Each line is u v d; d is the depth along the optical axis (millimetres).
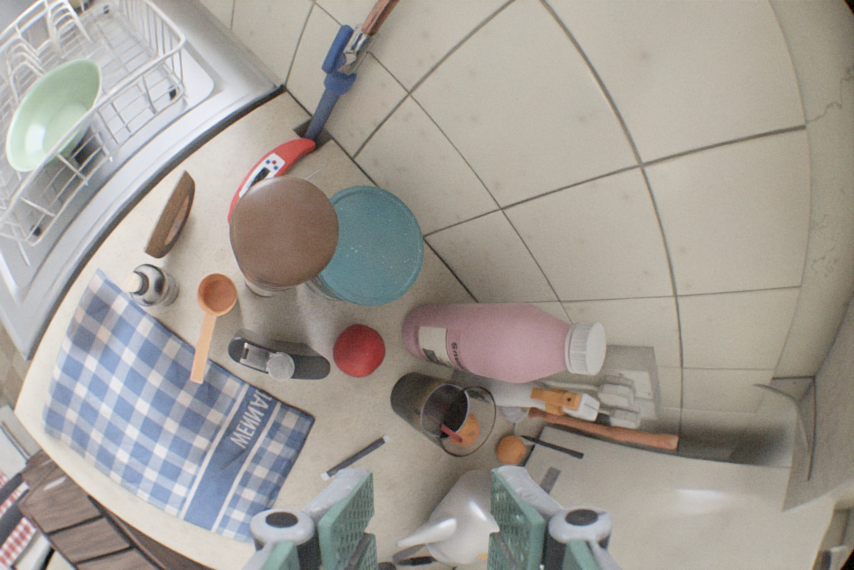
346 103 290
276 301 306
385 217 253
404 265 260
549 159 214
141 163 214
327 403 327
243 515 236
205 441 234
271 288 140
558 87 161
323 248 130
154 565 159
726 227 137
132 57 170
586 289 300
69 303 156
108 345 182
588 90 149
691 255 178
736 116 82
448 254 419
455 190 311
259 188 114
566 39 128
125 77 173
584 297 312
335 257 225
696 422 318
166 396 217
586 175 203
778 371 147
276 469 273
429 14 161
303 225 125
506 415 422
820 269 69
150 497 172
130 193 207
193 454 222
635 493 304
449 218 356
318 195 130
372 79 244
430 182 324
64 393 130
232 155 280
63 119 119
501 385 357
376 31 177
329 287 221
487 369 261
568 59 139
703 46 69
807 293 89
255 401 275
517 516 57
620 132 156
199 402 238
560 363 212
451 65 193
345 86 237
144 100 197
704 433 319
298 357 227
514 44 152
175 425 217
